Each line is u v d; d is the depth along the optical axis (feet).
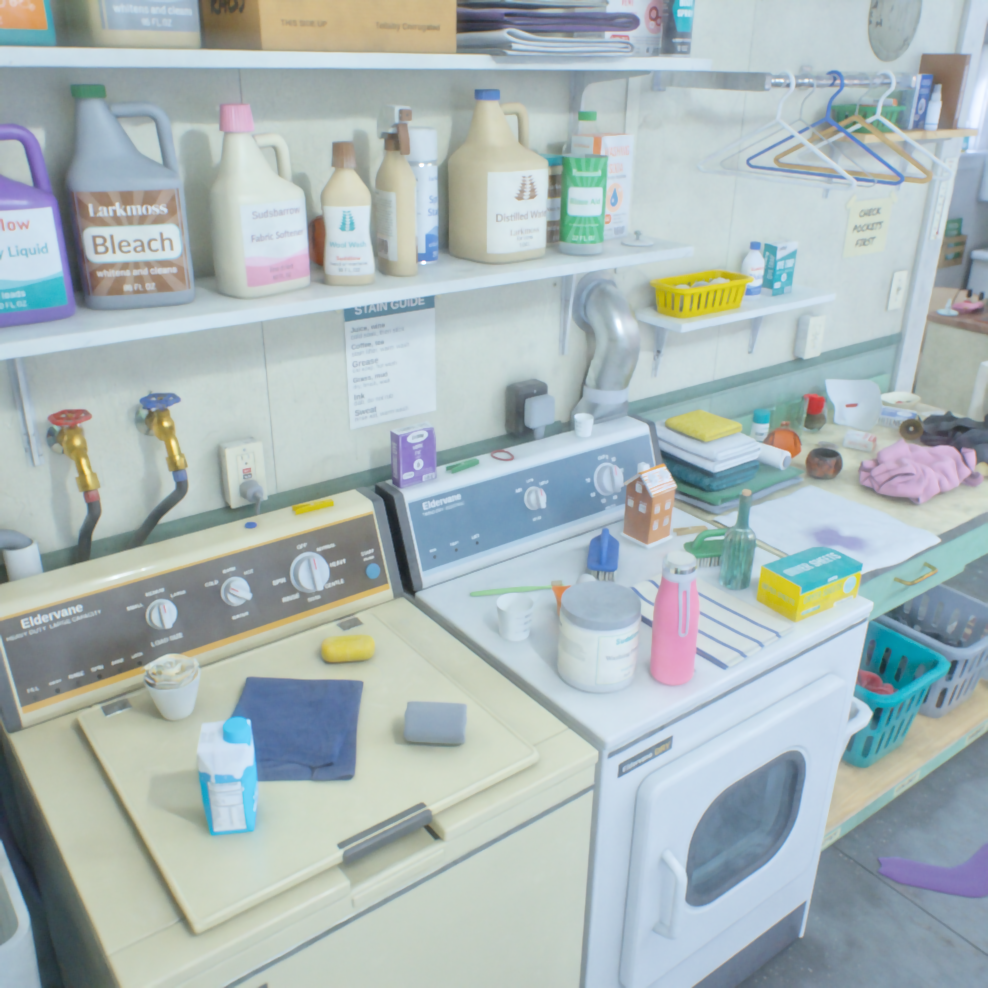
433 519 6.005
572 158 5.655
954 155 9.058
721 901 5.852
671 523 6.869
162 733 4.577
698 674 5.191
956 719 9.080
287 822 4.061
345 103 5.336
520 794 4.349
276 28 4.254
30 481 5.009
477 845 4.297
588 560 6.124
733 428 7.236
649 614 5.692
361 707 4.781
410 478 5.960
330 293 4.872
